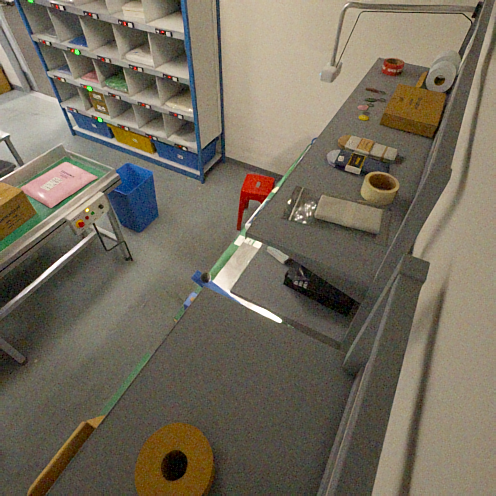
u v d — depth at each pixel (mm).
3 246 1967
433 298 485
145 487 515
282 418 638
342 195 1063
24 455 1980
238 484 569
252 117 3323
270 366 702
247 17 2710
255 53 2876
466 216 494
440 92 1447
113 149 4006
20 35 6276
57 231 2147
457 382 295
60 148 2505
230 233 3170
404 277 446
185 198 3471
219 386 673
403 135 1307
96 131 3996
